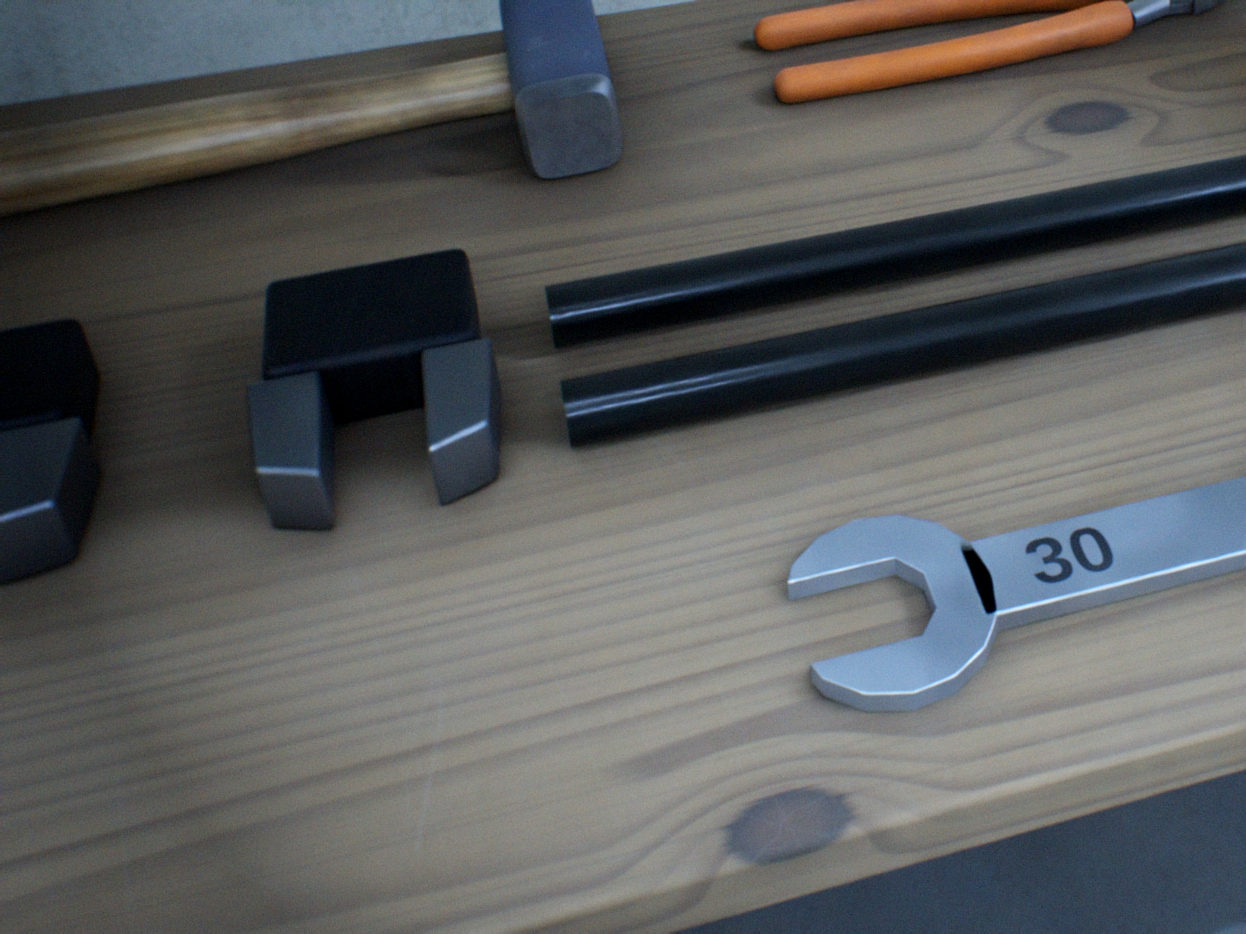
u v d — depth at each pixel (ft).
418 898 1.407
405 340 1.816
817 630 1.629
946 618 1.608
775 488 1.777
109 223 2.131
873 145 2.276
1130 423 1.857
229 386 1.896
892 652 1.576
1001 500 1.765
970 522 1.740
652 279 1.940
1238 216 2.155
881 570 1.673
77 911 1.396
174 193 2.182
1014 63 2.429
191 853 1.438
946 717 1.551
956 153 2.262
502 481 1.783
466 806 1.475
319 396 1.761
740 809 1.475
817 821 1.466
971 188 2.200
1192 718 1.552
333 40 2.782
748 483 1.782
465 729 1.538
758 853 1.442
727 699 1.566
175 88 2.377
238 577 1.678
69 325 1.833
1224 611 1.650
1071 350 1.951
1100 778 1.524
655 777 1.500
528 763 1.510
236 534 1.722
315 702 1.561
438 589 1.667
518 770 1.504
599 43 2.238
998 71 2.424
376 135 2.225
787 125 2.312
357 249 2.092
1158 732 1.540
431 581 1.675
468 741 1.528
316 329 1.828
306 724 1.542
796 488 1.777
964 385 1.903
